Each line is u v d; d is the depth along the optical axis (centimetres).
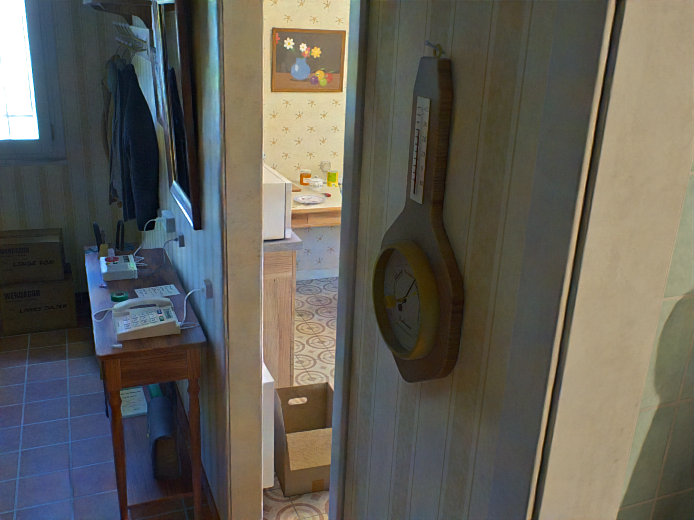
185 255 268.0
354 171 98.6
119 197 356.4
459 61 71.9
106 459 286.4
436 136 74.1
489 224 69.3
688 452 90.6
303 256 489.6
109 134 384.7
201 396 261.2
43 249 386.1
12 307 386.0
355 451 110.9
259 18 175.3
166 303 231.5
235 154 184.6
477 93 69.3
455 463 80.3
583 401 62.7
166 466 241.5
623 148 54.6
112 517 253.6
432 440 85.2
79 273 433.1
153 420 247.8
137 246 412.6
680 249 77.3
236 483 219.9
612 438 66.0
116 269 264.6
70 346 381.6
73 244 425.9
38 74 386.3
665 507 92.8
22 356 368.2
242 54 176.7
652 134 55.3
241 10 173.0
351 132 97.8
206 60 196.1
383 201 92.5
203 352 247.4
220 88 178.2
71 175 412.2
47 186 409.1
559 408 61.8
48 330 398.7
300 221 403.9
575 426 63.4
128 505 231.1
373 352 100.4
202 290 219.8
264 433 239.4
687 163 57.9
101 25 391.9
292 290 309.5
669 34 52.7
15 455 286.3
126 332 214.9
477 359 73.7
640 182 56.5
